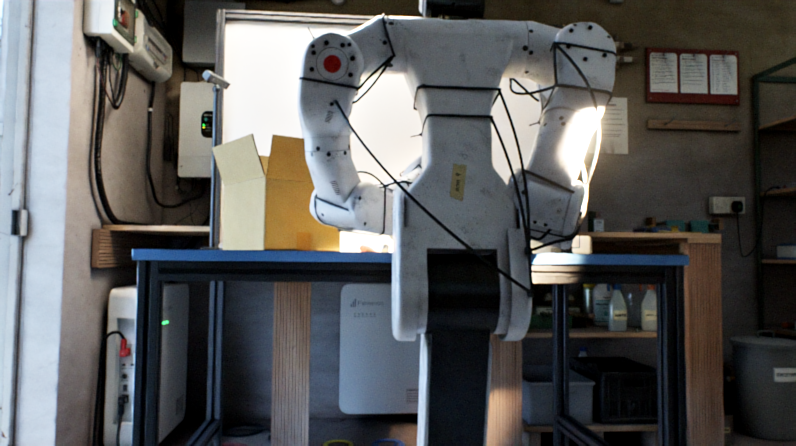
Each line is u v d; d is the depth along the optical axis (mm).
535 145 1030
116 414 2254
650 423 2485
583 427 2057
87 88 2110
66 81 1982
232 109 2232
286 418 2264
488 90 1049
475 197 1014
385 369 2807
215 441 2106
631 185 3159
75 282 2041
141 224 2589
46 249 1948
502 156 2315
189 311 2948
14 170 1930
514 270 973
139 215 2647
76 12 2018
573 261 1460
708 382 2398
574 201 982
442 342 997
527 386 2480
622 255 1472
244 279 1397
